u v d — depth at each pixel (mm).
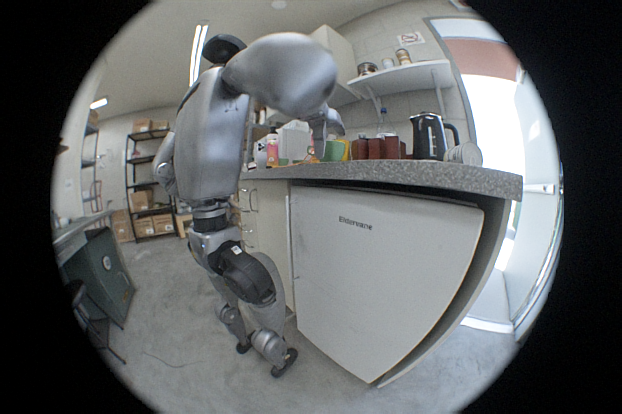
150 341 233
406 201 220
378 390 222
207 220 267
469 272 172
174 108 1574
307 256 464
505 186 66
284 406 186
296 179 562
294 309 673
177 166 239
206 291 881
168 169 280
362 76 521
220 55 202
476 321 288
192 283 923
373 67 522
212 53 194
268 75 73
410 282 215
